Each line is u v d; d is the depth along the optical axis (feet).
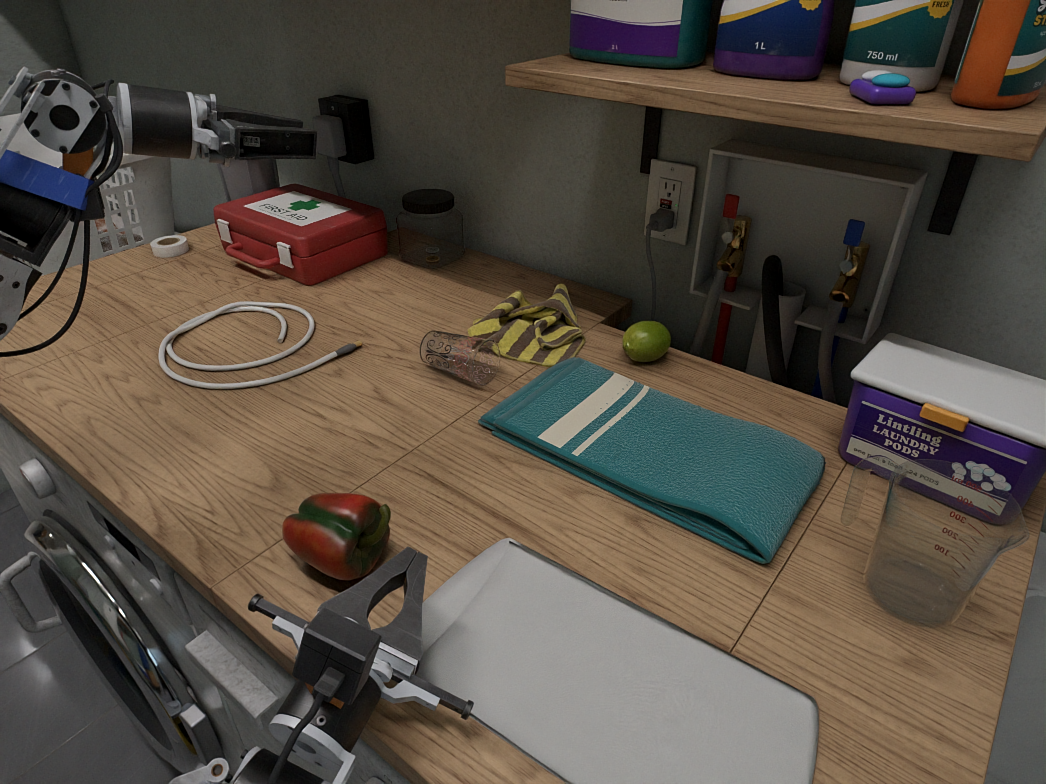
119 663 4.195
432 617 1.960
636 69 2.528
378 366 3.118
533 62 2.669
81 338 3.340
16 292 1.801
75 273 3.978
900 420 2.319
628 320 3.769
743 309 3.312
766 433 2.538
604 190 3.506
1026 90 1.923
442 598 2.016
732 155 2.811
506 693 1.757
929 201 2.631
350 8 4.044
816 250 2.956
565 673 1.805
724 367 3.105
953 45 2.383
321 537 1.960
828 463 2.543
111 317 3.522
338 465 2.539
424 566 1.804
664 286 3.532
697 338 3.211
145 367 3.115
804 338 3.183
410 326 3.434
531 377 3.039
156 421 2.771
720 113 2.186
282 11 4.418
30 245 1.884
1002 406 2.171
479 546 2.203
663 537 2.234
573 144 3.502
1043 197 2.410
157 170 4.804
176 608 2.637
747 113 2.135
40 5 6.111
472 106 3.798
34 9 6.088
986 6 1.848
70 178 1.793
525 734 1.667
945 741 1.670
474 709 1.721
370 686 1.551
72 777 4.790
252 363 3.099
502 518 2.308
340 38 4.201
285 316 3.527
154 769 4.835
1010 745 2.887
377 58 4.083
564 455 2.471
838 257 2.912
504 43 3.497
